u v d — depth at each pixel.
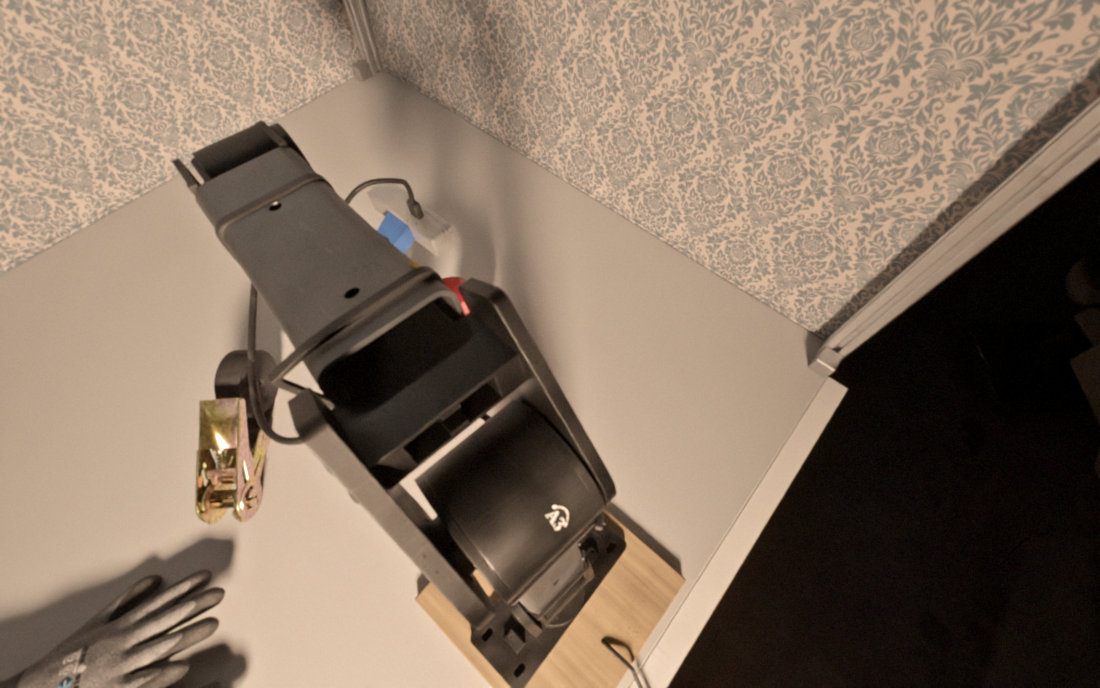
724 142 0.589
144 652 0.467
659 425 0.631
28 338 0.693
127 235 0.790
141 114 0.766
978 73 0.390
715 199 0.657
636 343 0.692
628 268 0.759
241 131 0.276
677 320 0.711
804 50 0.464
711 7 0.494
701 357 0.681
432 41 0.843
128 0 0.677
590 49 0.630
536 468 0.182
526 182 0.853
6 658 0.503
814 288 0.645
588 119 0.716
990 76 0.387
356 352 0.180
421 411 0.160
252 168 0.251
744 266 0.703
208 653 0.505
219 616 0.522
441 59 0.860
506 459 0.184
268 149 0.271
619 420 0.634
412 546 0.155
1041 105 0.378
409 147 0.898
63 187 0.745
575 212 0.818
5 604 0.527
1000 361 1.629
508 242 0.784
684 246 0.760
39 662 0.466
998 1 0.356
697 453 0.612
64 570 0.544
